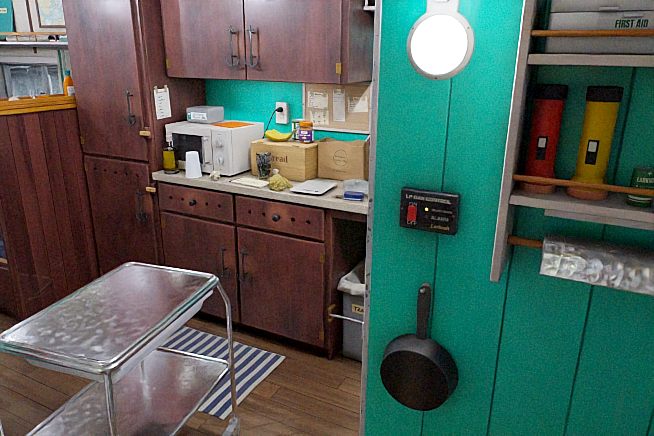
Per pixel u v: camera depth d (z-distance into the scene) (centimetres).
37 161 286.0
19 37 359.5
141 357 153.0
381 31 100.2
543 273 89.4
